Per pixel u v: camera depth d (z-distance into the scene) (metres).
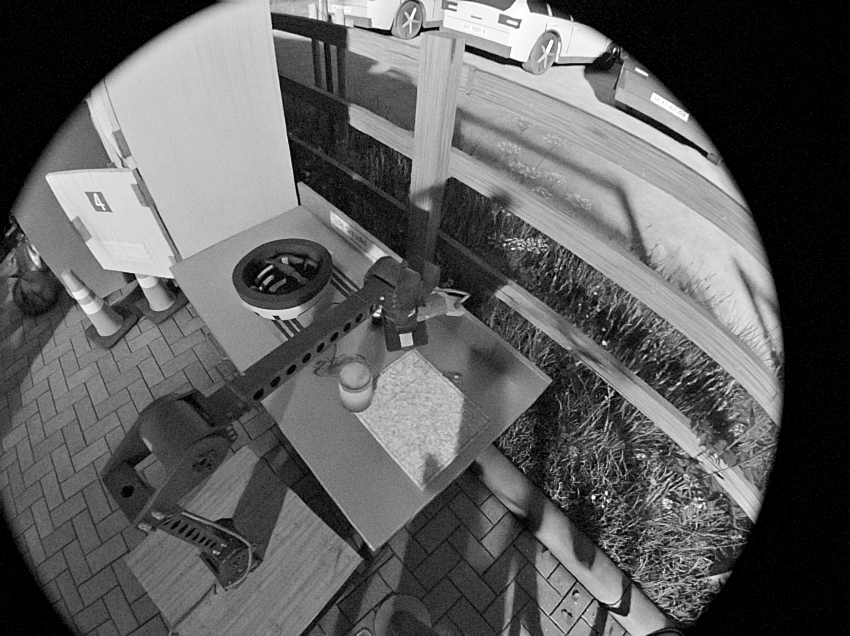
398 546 1.418
